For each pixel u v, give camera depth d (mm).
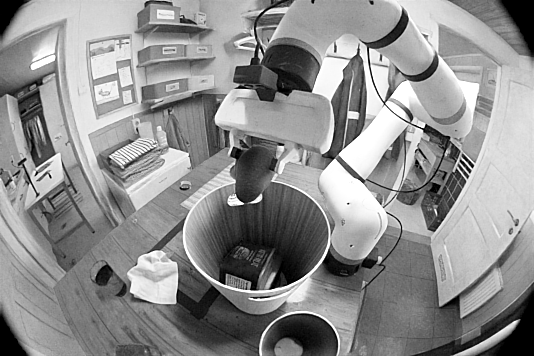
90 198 1892
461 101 197
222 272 316
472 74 944
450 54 1259
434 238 1333
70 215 1544
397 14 130
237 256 347
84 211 1661
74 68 570
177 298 411
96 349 179
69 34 399
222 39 1361
